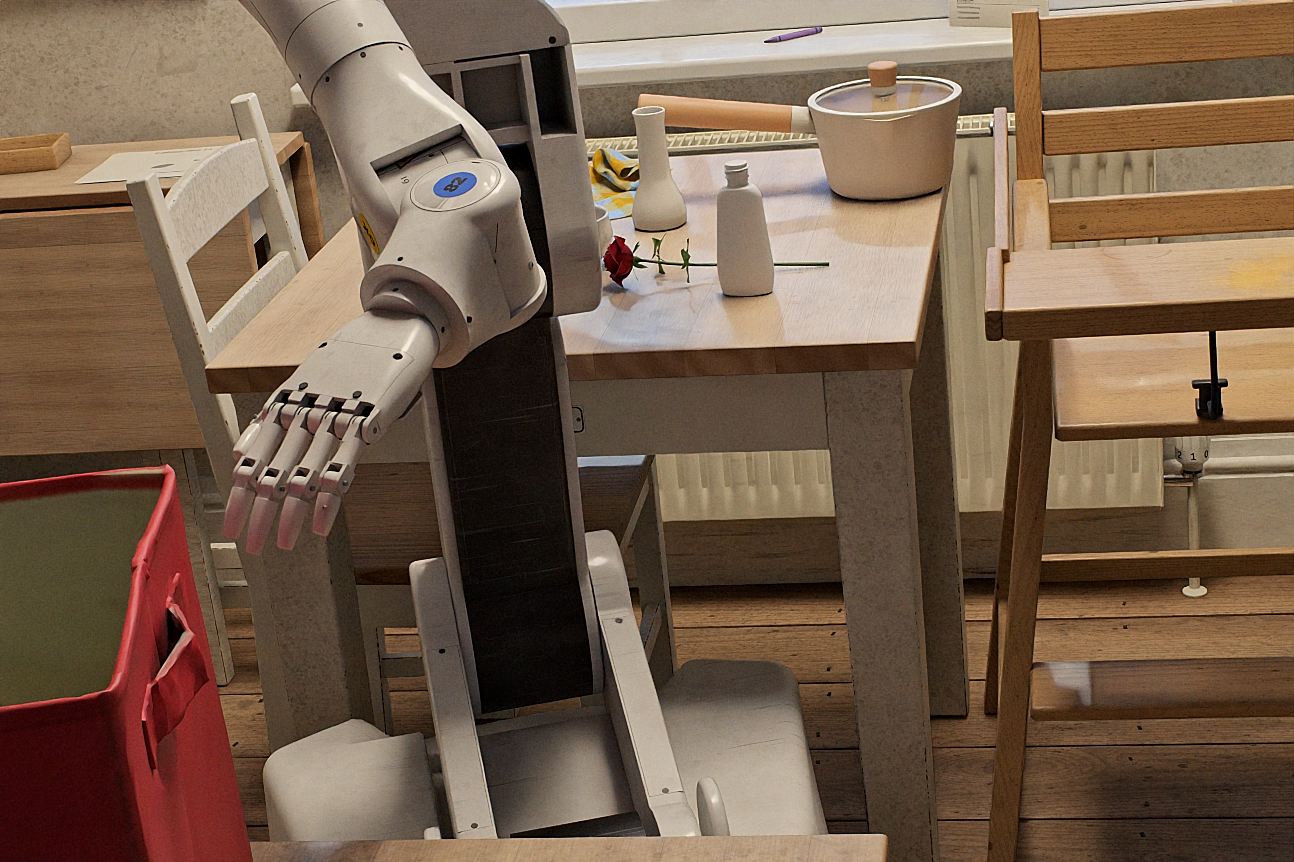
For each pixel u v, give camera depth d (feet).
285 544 4.325
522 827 6.783
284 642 7.749
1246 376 7.896
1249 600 10.425
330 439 4.388
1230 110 8.297
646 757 6.516
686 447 7.248
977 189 9.871
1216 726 9.412
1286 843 8.561
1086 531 10.726
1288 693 7.519
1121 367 8.097
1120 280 7.087
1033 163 8.429
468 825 6.346
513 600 6.978
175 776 3.653
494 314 4.732
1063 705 7.597
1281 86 9.880
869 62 9.940
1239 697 7.527
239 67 10.549
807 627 10.621
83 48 10.627
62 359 10.007
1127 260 7.261
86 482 3.971
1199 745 9.282
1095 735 9.445
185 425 10.042
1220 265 7.123
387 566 8.103
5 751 3.184
